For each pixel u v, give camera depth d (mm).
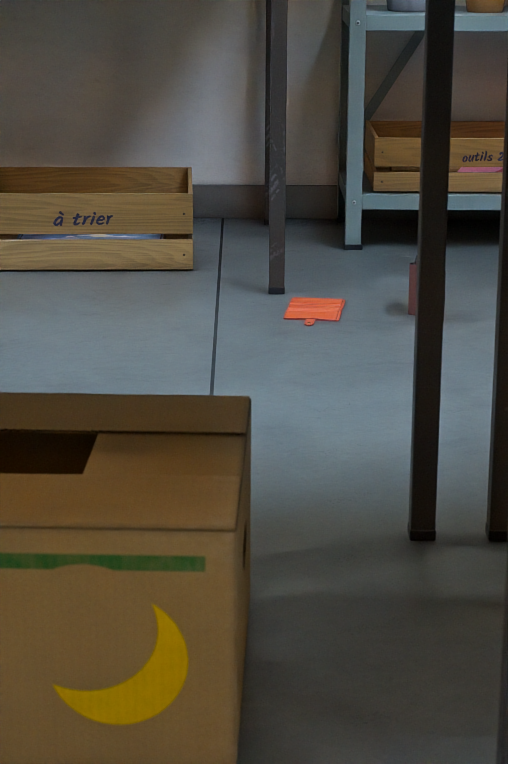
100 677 1449
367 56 3990
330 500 2180
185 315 3136
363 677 1687
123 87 4006
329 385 2693
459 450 2381
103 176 3794
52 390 2656
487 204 3706
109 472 1555
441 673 1696
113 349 2898
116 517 1429
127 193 3458
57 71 3995
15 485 1506
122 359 2836
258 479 2257
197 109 4022
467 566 1968
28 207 3453
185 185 3807
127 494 1484
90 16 3961
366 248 3745
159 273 3484
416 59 3993
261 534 2063
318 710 1618
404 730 1580
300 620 1818
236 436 1660
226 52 3986
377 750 1542
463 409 2572
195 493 1487
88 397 1770
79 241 3477
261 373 2758
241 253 3684
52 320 3093
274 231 3273
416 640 1771
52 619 1435
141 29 3970
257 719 1599
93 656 1444
